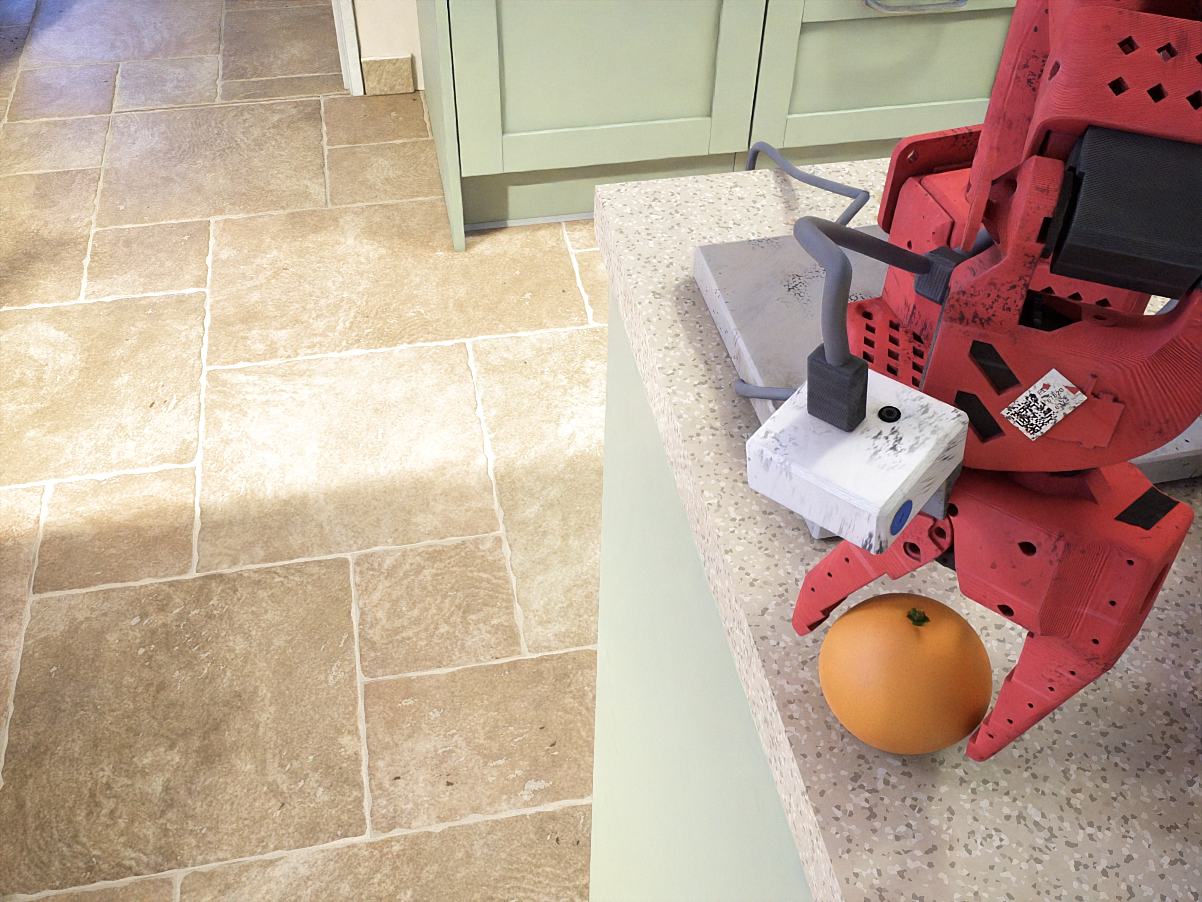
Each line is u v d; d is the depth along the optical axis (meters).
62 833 1.302
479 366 1.857
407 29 2.359
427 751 1.382
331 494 1.661
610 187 0.592
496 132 1.911
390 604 1.530
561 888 1.270
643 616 0.614
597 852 0.988
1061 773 0.368
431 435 1.747
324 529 1.616
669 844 0.625
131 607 1.518
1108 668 0.298
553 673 1.461
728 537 0.433
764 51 1.902
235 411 1.774
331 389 1.812
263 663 1.462
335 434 1.744
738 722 0.438
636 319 0.532
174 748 1.378
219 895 1.257
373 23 2.336
